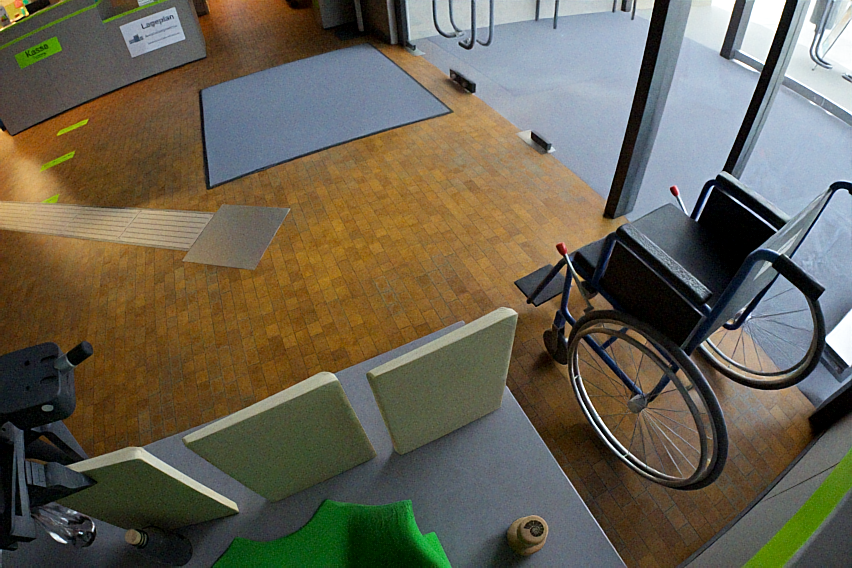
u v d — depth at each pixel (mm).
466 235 2038
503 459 494
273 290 1869
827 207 2086
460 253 1963
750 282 836
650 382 1480
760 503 1050
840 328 1485
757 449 1255
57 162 2919
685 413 1384
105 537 421
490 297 1788
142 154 2808
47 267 2063
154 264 2022
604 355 1275
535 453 496
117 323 1773
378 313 1761
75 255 2114
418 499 467
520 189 2252
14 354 213
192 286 1907
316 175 2432
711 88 3111
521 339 1645
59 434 276
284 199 2301
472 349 392
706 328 857
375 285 1861
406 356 360
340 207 2224
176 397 1520
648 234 1244
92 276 1990
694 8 4891
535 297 1527
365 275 1902
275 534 439
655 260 914
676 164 2375
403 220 2130
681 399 1421
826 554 66
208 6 5755
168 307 1827
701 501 1171
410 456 503
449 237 2035
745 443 1277
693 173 2313
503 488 470
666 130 2638
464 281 1853
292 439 382
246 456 364
